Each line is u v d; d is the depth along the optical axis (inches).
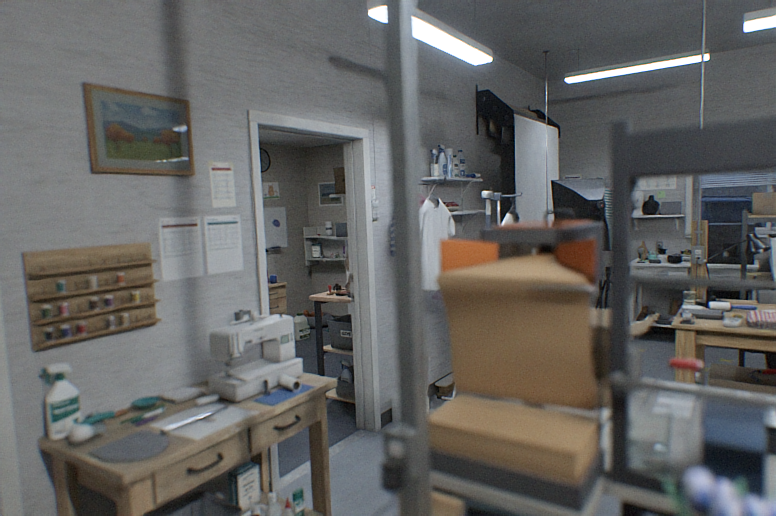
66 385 77.62
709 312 121.44
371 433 147.15
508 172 225.91
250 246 109.61
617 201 47.17
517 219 139.13
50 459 79.17
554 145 232.60
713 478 47.08
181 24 95.50
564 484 45.80
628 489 49.04
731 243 224.97
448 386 175.57
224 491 105.58
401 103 44.92
